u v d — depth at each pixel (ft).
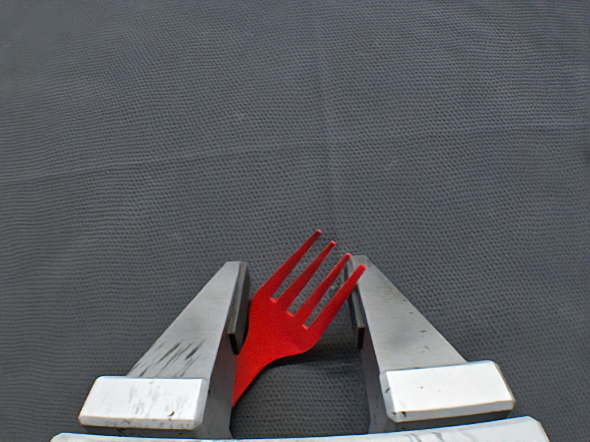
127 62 0.493
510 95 0.449
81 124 0.481
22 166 0.476
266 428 0.399
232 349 0.324
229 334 0.310
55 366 0.425
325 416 0.397
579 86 0.446
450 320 0.407
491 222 0.423
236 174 0.453
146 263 0.440
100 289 0.438
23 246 0.455
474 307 0.407
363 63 0.469
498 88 0.452
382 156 0.445
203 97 0.474
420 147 0.444
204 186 0.453
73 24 0.514
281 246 0.434
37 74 0.502
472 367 0.227
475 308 0.407
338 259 0.427
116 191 0.459
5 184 0.474
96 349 0.426
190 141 0.465
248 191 0.448
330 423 0.395
